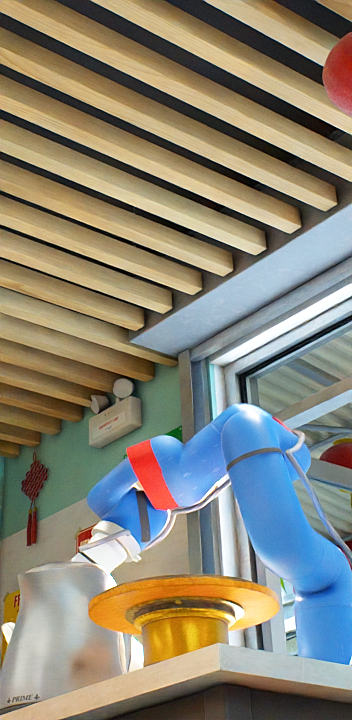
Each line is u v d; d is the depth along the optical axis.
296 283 3.804
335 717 1.135
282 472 1.572
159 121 3.101
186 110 3.601
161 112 3.125
